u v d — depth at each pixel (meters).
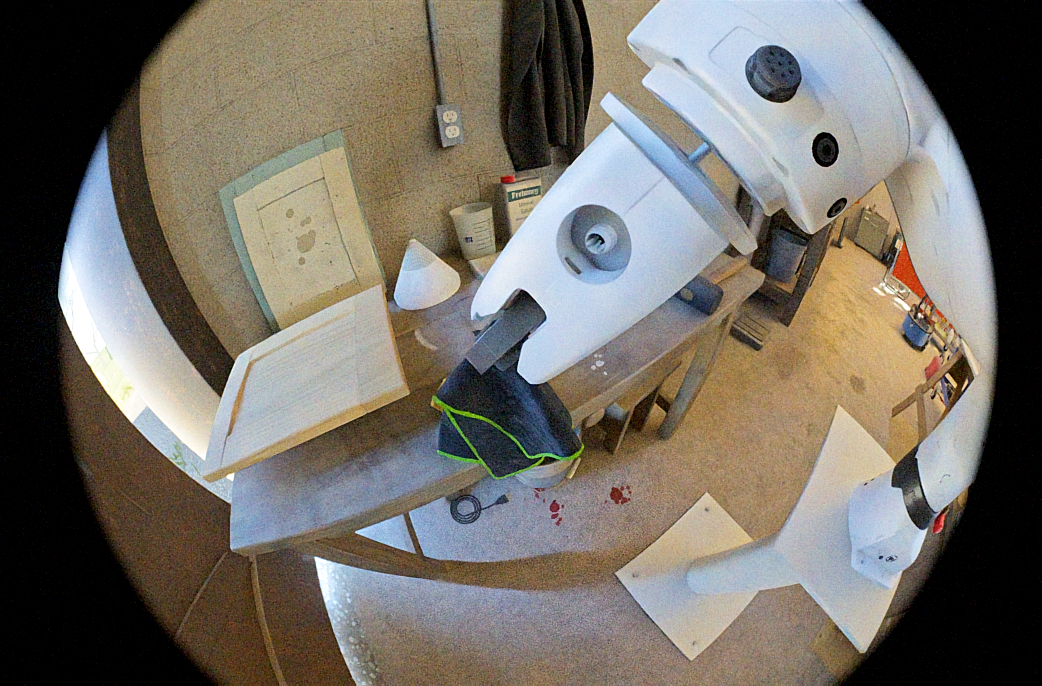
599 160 0.057
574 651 0.451
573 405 0.320
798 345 1.261
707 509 0.729
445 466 0.271
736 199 1.418
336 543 0.306
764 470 0.786
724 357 1.296
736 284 0.494
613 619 0.522
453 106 0.488
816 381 1.028
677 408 0.885
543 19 0.376
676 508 0.780
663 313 0.438
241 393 0.282
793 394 1.015
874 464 0.172
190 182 0.238
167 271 0.220
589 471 0.954
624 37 0.545
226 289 0.431
